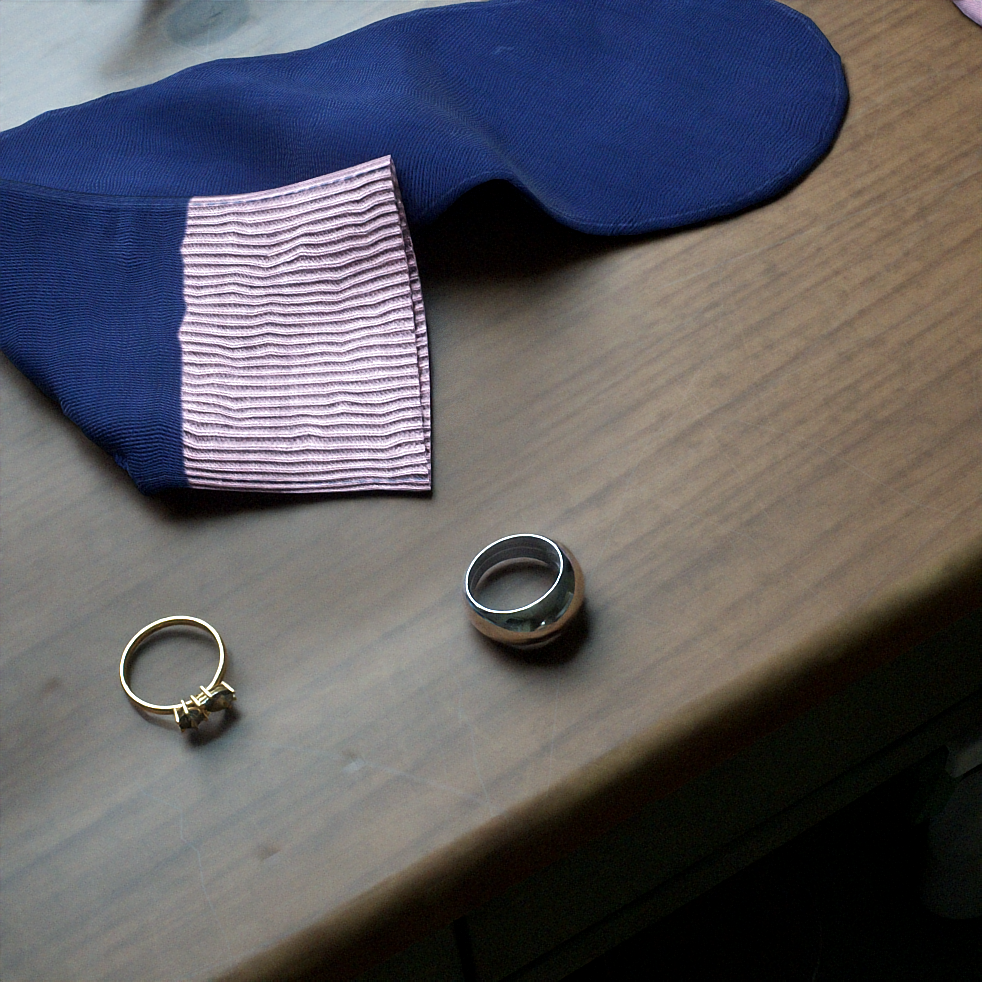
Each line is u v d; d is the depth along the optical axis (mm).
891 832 1043
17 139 480
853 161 472
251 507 429
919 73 486
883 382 441
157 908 384
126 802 396
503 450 434
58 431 440
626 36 491
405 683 407
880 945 1013
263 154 469
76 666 411
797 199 467
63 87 491
